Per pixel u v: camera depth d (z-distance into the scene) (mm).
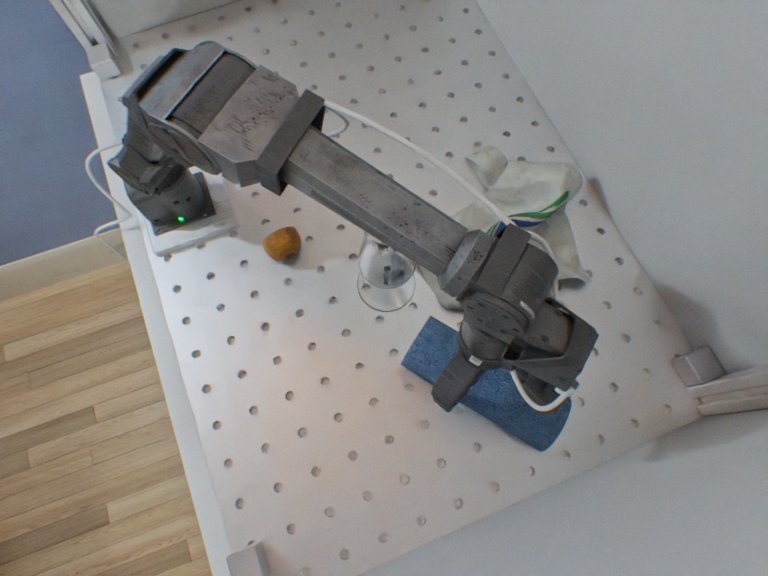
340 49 869
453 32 877
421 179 784
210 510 637
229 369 691
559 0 687
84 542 1421
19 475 1482
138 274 742
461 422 664
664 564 290
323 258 743
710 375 644
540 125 813
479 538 530
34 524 1438
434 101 831
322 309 717
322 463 650
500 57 858
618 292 719
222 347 702
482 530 559
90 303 1652
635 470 533
